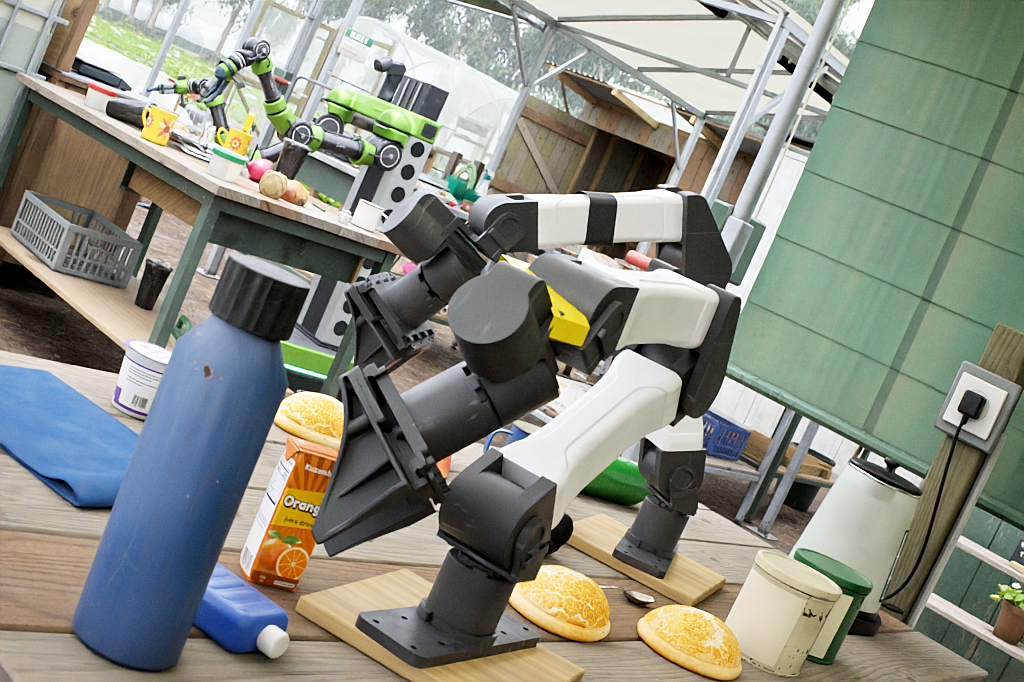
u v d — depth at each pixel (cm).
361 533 94.7
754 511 675.1
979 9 228.1
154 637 79.4
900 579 204.7
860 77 242.1
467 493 102.0
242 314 77.1
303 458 102.1
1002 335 200.8
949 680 174.4
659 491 161.4
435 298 147.8
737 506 714.0
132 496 78.4
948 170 228.0
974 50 227.6
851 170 240.5
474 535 101.5
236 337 77.5
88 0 450.6
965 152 226.3
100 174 484.1
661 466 159.6
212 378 76.6
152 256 681.7
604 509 188.6
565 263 98.3
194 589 80.2
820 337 239.7
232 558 106.7
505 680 102.4
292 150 415.9
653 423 116.4
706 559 184.9
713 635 131.6
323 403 155.8
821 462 753.7
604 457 111.3
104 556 79.3
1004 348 200.3
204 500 78.1
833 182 242.7
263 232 380.7
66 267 422.6
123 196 495.3
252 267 77.3
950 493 202.0
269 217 366.5
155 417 78.2
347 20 973.8
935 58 232.4
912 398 226.2
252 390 77.3
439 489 93.5
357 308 150.8
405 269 773.3
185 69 3876.1
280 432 152.5
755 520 694.6
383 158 463.0
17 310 450.9
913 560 203.9
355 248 394.1
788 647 141.0
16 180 458.9
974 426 198.7
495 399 93.5
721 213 249.4
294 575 104.8
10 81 439.8
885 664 167.5
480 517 101.0
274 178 368.4
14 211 461.7
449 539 105.7
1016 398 196.5
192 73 3707.8
